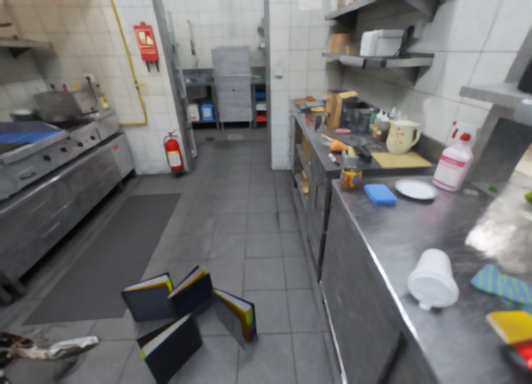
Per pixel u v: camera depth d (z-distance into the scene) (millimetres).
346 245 1002
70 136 2127
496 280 632
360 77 2231
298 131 2497
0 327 1525
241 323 1327
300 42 2516
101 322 1517
